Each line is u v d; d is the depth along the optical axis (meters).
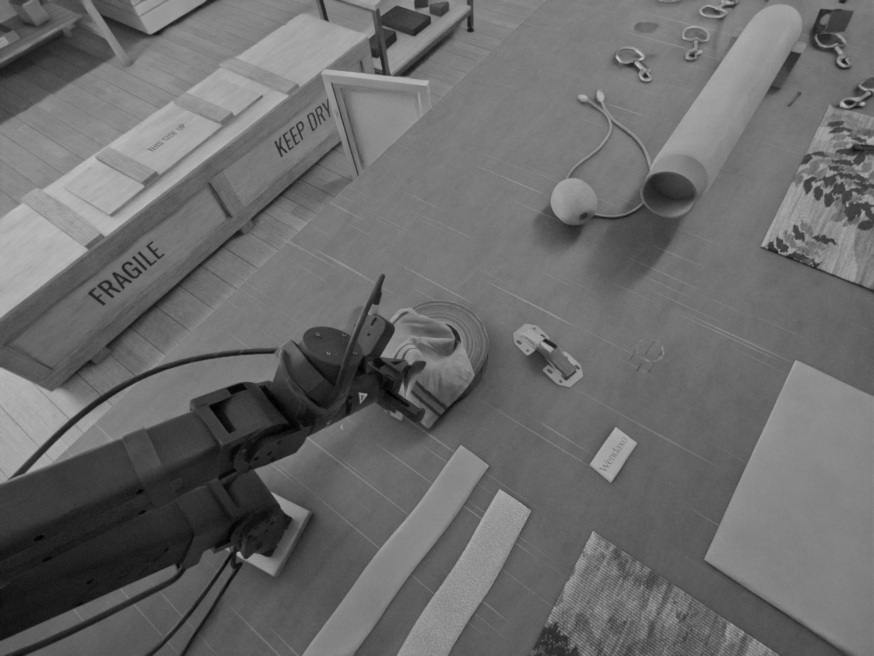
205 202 1.910
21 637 0.583
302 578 0.594
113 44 2.813
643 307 0.757
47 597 0.348
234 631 0.570
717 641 0.529
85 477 0.335
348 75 1.777
